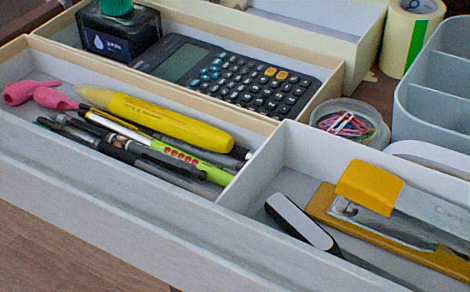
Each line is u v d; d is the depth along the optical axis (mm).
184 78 482
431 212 345
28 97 479
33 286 1098
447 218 343
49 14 518
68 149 364
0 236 1189
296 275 312
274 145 391
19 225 1209
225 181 401
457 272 346
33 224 1211
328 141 386
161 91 444
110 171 353
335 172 400
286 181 412
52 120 466
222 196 342
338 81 469
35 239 1181
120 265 1130
